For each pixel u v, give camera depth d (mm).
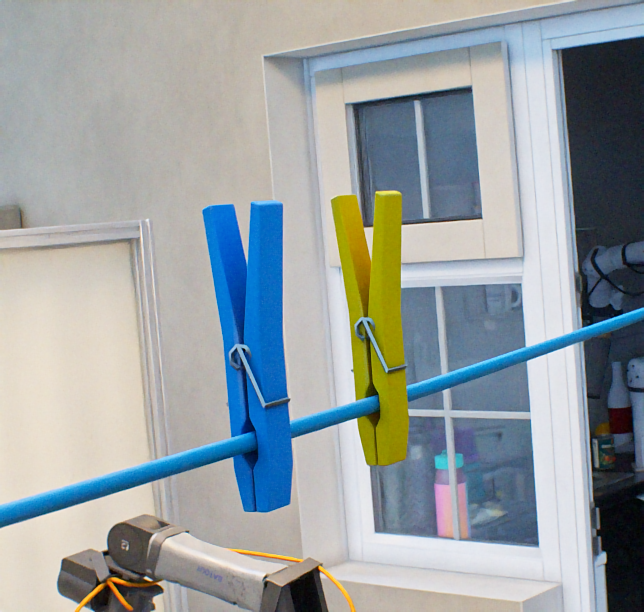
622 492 4271
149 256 2614
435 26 2860
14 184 3728
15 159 3716
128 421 2612
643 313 557
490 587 2959
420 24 2860
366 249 397
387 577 3116
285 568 1788
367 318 388
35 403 2470
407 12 2878
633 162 5569
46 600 2476
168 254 3381
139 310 2617
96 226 2523
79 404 2535
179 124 3318
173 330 3394
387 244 386
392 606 3048
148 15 3351
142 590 1863
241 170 3207
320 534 3236
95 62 3484
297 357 3194
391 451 390
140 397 2634
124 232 2569
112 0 3426
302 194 3218
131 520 1868
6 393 2425
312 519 3218
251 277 338
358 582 3102
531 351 471
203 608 3422
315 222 3247
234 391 344
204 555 1805
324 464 3251
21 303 2455
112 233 2549
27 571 2446
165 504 2623
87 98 3514
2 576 2412
